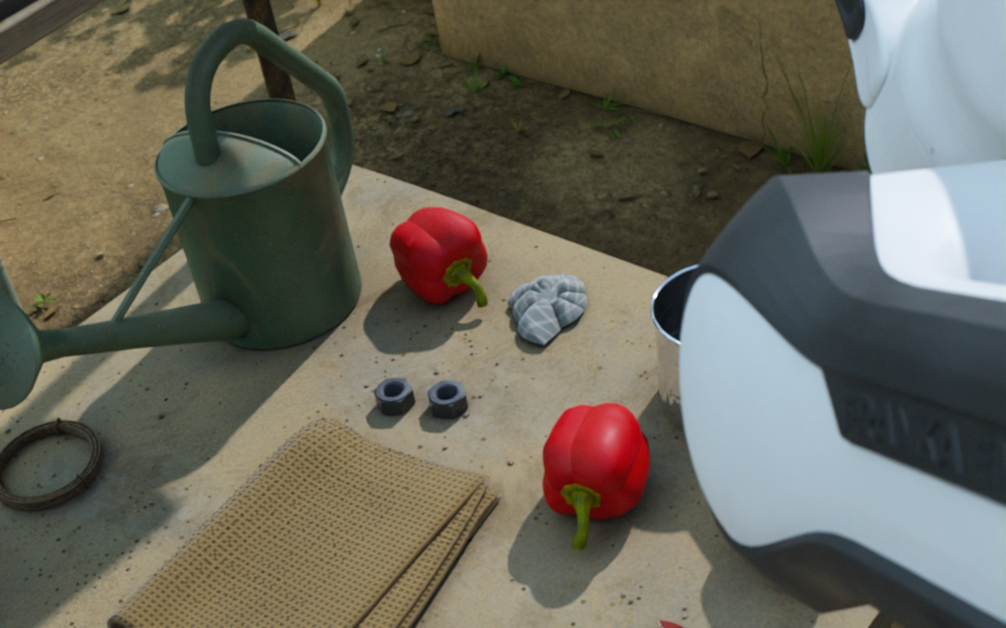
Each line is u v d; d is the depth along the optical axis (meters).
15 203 3.212
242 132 1.256
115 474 1.164
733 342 0.283
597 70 2.833
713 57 2.565
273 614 0.972
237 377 1.217
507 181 2.743
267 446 1.139
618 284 1.169
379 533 1.001
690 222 2.485
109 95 3.499
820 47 2.348
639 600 0.913
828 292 0.249
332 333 1.226
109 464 1.176
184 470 1.145
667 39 2.631
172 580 1.011
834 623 0.850
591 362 1.105
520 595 0.948
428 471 1.037
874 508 0.230
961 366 0.194
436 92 3.077
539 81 2.992
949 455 0.196
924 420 0.205
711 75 2.595
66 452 1.204
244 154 1.141
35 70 3.743
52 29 0.948
